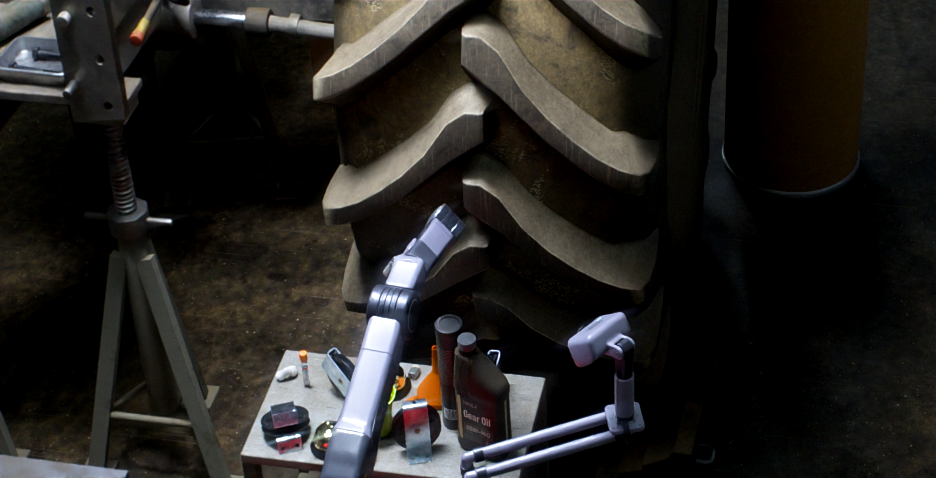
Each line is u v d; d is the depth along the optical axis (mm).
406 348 3910
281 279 4710
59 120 5304
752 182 5035
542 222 3484
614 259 3557
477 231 3505
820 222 4924
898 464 4179
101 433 4060
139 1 3723
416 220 3564
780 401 4349
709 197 5013
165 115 5327
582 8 3276
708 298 4660
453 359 3395
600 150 3383
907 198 5016
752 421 4293
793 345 4514
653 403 4341
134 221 3766
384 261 3685
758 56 4804
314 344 4504
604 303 3691
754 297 4664
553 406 4330
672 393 4370
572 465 4171
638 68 3399
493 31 3329
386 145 3481
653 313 3820
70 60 3457
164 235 4858
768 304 4642
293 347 4494
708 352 4491
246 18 3993
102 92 3489
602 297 3673
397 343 2992
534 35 3350
